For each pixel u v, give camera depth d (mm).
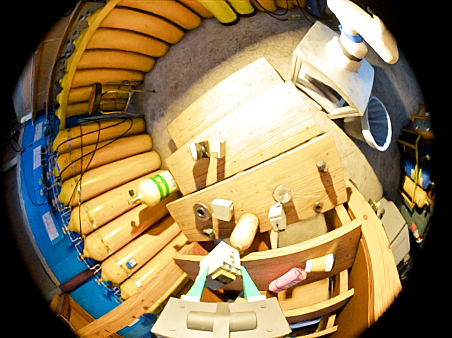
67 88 433
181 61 1081
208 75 1029
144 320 618
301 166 435
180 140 1065
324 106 632
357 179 708
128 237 890
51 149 448
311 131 525
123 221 919
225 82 793
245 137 673
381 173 523
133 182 1169
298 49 328
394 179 371
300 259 335
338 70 275
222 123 702
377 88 295
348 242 242
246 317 66
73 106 773
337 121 705
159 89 1281
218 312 78
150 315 763
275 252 390
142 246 944
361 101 263
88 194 741
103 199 835
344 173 769
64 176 563
